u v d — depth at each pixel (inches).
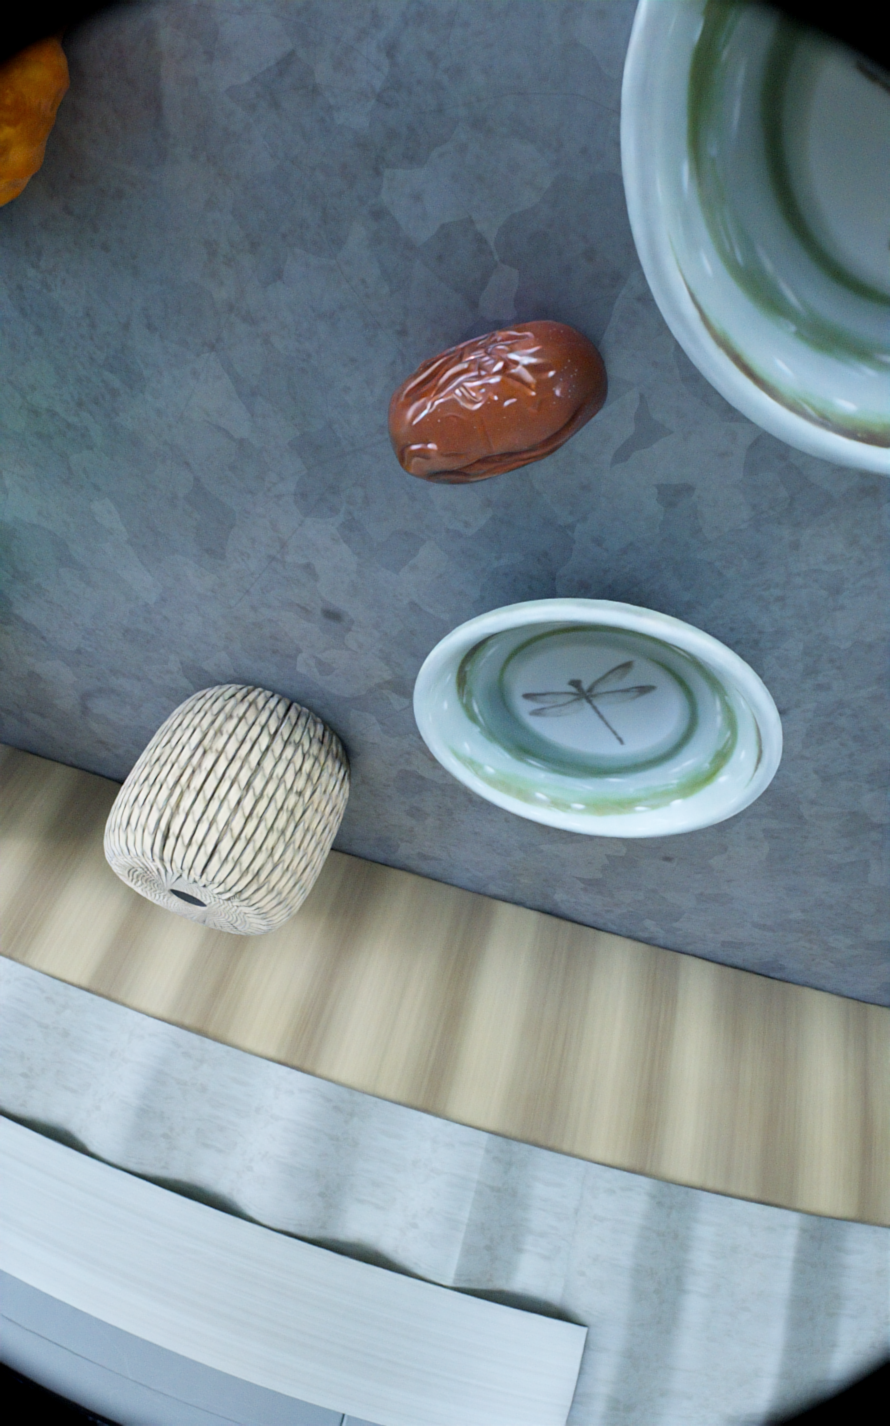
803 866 9.35
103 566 8.49
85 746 13.04
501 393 4.47
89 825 13.22
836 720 7.04
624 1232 10.82
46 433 6.96
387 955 12.22
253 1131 11.72
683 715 7.14
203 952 11.98
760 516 5.53
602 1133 10.73
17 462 7.42
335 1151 11.52
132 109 4.25
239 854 8.27
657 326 4.62
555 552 6.41
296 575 7.65
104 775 13.91
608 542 6.16
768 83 3.06
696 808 7.64
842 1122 10.95
